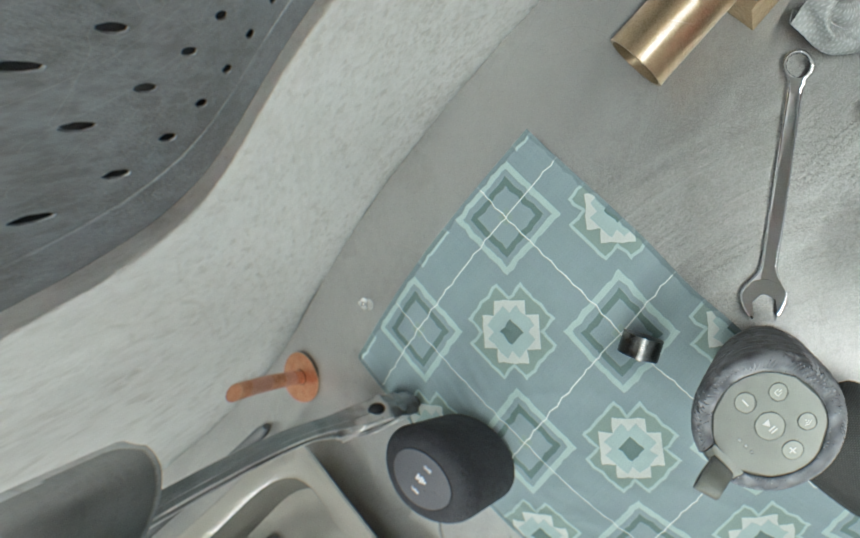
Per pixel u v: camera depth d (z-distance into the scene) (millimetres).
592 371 423
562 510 385
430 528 368
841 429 247
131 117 201
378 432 395
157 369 318
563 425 409
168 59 199
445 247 451
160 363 316
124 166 211
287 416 391
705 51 502
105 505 185
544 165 472
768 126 483
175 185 233
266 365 406
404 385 412
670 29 439
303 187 369
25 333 253
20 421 286
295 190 360
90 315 265
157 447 367
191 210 267
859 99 489
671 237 457
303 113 336
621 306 439
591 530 380
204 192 269
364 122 408
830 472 338
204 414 379
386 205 461
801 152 476
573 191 466
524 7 514
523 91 492
